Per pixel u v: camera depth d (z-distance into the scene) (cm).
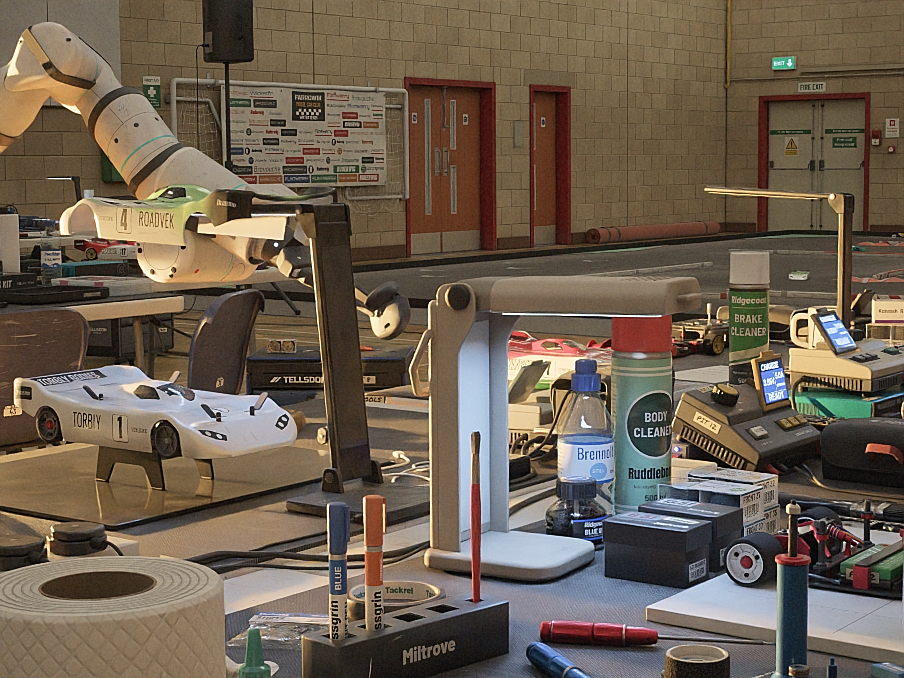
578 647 134.0
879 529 172.8
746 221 2643.8
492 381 166.3
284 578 158.7
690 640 133.3
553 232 2303.9
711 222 2573.8
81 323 417.2
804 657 120.0
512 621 141.8
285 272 235.6
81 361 421.4
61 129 1589.2
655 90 2469.3
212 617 63.9
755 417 208.1
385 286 234.4
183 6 1705.9
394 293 233.9
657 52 2467.9
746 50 2618.0
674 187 2530.1
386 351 566.2
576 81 2298.7
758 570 147.6
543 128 2270.6
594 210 2353.0
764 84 2604.6
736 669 127.9
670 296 147.6
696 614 139.1
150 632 61.3
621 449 178.2
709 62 2595.9
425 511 185.5
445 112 2094.3
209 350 448.5
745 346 273.9
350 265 195.0
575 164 2307.3
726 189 310.8
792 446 207.6
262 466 212.0
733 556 148.9
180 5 1702.6
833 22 2527.9
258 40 1795.8
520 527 178.2
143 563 68.6
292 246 241.2
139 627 61.0
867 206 2518.9
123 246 598.7
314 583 156.7
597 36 2334.3
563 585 153.7
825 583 146.8
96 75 265.4
